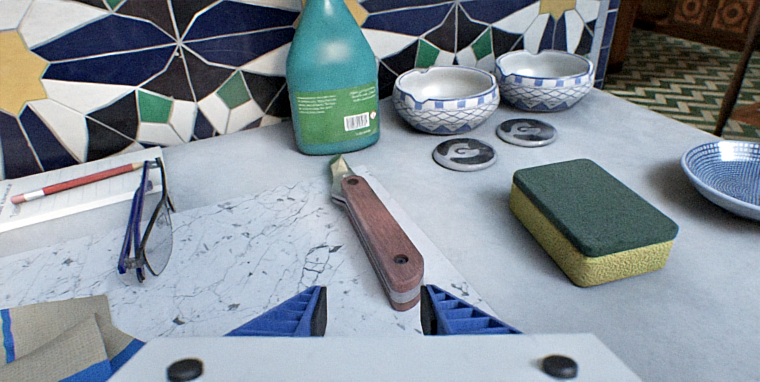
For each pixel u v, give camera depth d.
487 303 0.273
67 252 0.329
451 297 0.160
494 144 0.442
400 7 0.505
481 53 0.575
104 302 0.281
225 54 0.455
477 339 0.093
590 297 0.272
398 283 0.254
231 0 0.434
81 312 0.271
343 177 0.369
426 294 0.167
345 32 0.390
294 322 0.134
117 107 0.438
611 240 0.265
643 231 0.271
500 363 0.084
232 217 0.356
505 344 0.091
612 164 0.399
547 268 0.295
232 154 0.452
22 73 0.395
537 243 0.316
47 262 0.320
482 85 0.501
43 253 0.329
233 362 0.085
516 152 0.426
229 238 0.334
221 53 0.453
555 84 0.467
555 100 0.475
